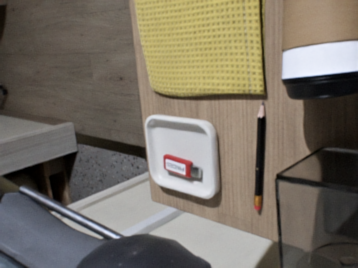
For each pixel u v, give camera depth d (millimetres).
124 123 2053
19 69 2647
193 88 424
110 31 1945
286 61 292
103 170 2290
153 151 493
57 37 2259
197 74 416
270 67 367
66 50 2232
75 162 2473
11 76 2747
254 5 354
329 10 265
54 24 2246
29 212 75
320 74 270
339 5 265
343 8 265
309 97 280
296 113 361
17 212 75
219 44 389
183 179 475
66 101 2365
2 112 2873
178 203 498
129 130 2040
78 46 2148
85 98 2228
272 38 358
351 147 335
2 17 2622
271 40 359
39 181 2536
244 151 410
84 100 2239
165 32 432
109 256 60
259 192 403
